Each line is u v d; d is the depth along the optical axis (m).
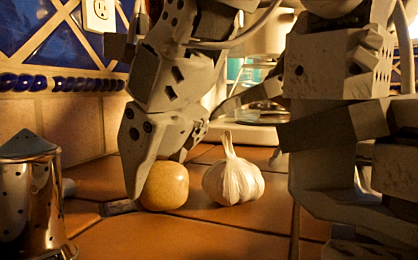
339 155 0.124
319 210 0.123
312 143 0.112
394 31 0.294
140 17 0.240
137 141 0.188
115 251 0.195
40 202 0.163
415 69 1.282
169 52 0.161
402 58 0.142
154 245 0.202
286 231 0.222
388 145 0.103
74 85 0.394
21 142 0.162
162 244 0.204
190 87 0.187
